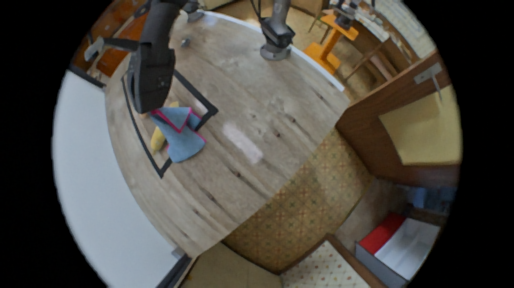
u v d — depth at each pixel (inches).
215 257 26.90
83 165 5.23
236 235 39.41
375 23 17.62
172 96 15.04
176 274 8.17
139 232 9.85
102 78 19.61
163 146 14.39
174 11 3.60
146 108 6.60
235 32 16.17
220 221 13.56
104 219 5.37
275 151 14.34
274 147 14.38
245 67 15.35
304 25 48.81
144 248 8.41
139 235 9.44
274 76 15.21
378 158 31.48
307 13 50.23
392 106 16.45
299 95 14.97
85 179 4.88
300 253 38.38
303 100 14.91
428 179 10.27
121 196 11.11
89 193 4.77
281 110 14.77
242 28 16.29
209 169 14.15
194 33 16.40
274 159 14.26
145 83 5.36
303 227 39.64
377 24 17.68
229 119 14.67
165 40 4.90
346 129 38.30
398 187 40.15
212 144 14.41
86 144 7.01
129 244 6.68
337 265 22.44
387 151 25.69
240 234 39.46
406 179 21.96
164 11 3.04
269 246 38.92
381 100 18.55
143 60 4.25
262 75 15.22
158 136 12.84
